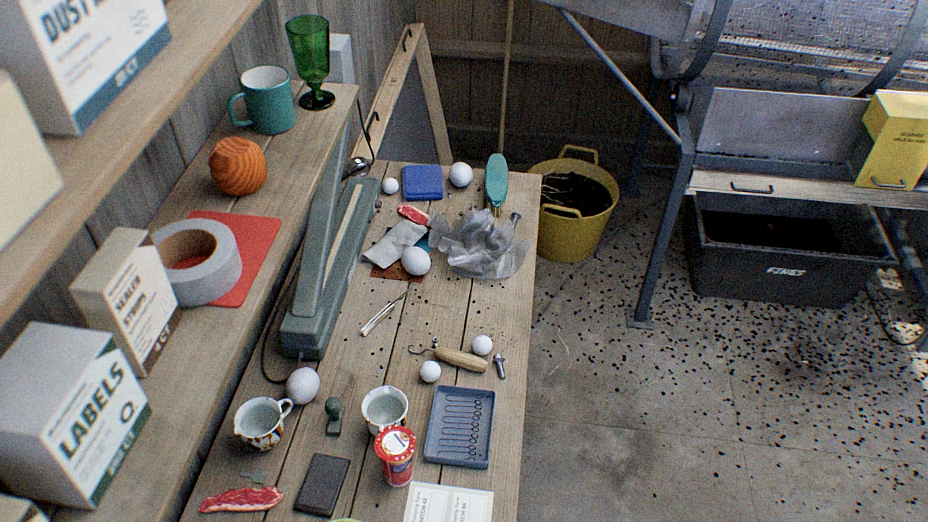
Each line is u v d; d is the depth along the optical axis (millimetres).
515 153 3354
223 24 738
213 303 896
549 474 2195
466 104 3247
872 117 1895
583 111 3187
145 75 659
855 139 2014
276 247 980
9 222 482
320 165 1122
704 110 2551
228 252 896
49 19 530
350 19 1988
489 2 2891
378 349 1452
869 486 2173
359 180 1782
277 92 1132
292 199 1058
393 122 2555
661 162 3275
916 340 2476
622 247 2966
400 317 1531
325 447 1284
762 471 2208
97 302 723
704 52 2004
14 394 631
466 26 2978
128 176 959
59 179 525
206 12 759
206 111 1168
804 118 1990
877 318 2683
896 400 2408
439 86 3200
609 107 3154
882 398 2414
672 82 2414
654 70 2322
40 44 524
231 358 837
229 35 741
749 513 2106
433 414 1330
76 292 717
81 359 661
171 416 777
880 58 1946
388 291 1573
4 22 514
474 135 3314
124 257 748
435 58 3104
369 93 2303
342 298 1513
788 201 2932
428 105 3031
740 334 2619
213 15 754
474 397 1363
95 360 664
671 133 2142
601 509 2112
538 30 2946
